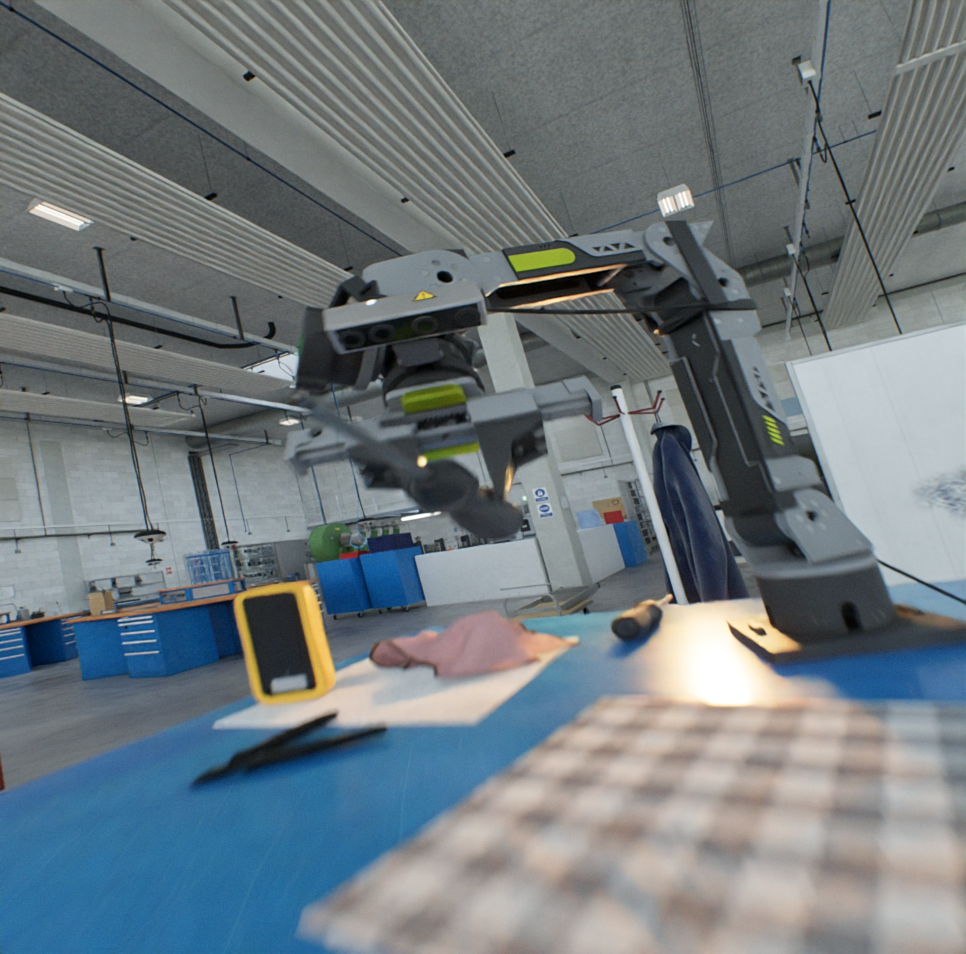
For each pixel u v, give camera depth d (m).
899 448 1.624
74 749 3.654
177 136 5.915
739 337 0.507
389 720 0.456
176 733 0.522
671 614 0.736
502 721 0.418
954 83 5.949
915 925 0.167
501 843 0.250
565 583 8.303
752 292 13.093
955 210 9.740
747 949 0.170
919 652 0.423
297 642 0.568
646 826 0.246
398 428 0.345
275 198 7.148
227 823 0.315
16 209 6.626
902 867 0.194
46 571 12.991
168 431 14.772
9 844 0.331
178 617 6.332
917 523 1.603
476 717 0.430
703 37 5.694
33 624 9.127
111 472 15.004
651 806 0.262
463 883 0.225
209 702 4.452
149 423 13.302
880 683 0.373
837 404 1.689
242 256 6.947
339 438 0.365
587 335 11.962
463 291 0.344
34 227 6.988
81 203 5.569
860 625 0.465
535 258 0.450
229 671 5.766
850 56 6.251
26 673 8.197
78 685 6.328
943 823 0.215
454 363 0.382
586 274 0.531
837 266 10.557
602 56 5.735
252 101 4.809
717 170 7.720
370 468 0.348
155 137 5.883
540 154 7.091
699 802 0.259
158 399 14.134
